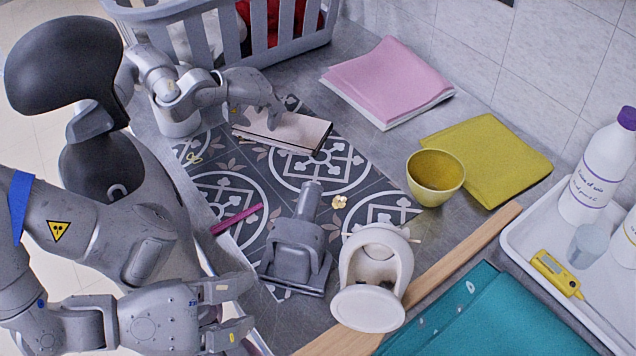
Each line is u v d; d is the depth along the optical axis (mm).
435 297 646
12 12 3620
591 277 648
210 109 962
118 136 557
